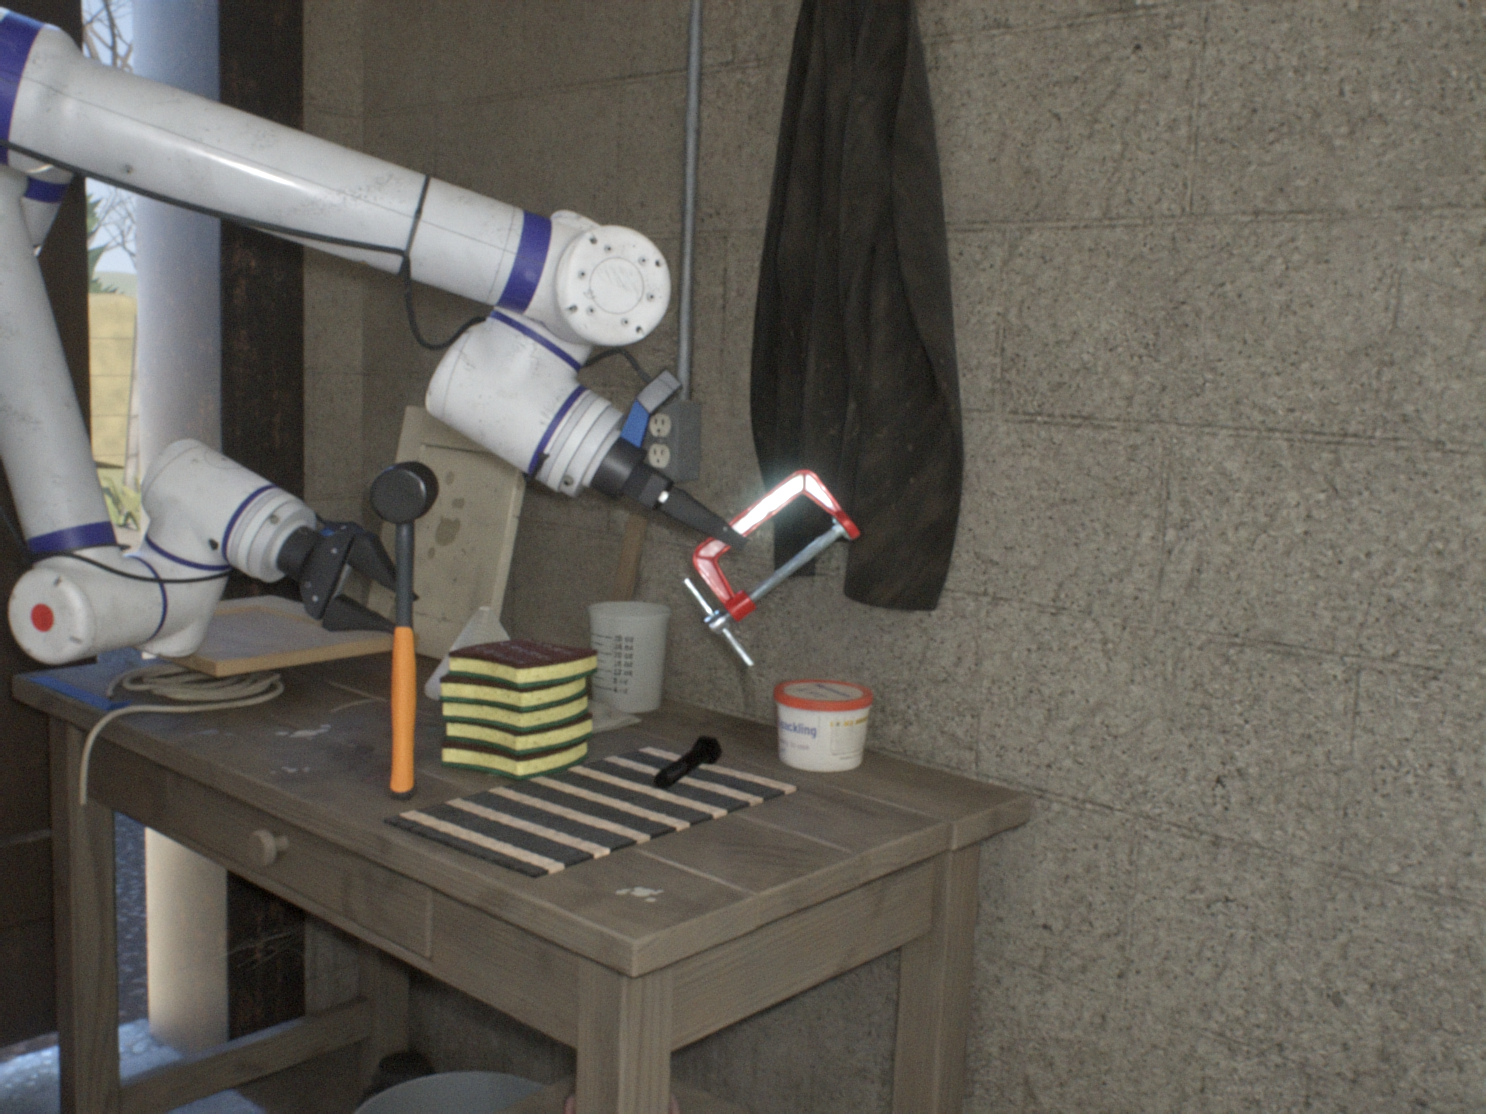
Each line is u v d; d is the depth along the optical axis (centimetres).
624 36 193.0
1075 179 150.9
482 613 189.5
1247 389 140.4
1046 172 153.0
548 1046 220.4
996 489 160.1
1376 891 136.0
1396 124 129.5
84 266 235.1
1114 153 147.8
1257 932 144.0
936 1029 156.9
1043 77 152.4
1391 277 131.0
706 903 122.0
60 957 194.7
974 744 164.9
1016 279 156.4
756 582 184.8
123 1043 253.1
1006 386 158.3
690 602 193.0
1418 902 133.5
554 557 210.7
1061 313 153.2
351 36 230.8
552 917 120.0
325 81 228.4
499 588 203.4
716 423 187.3
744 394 183.8
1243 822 144.0
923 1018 157.9
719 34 181.8
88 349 237.2
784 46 175.2
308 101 226.7
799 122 161.9
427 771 156.1
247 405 224.0
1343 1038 139.1
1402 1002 135.1
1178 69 142.6
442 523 213.6
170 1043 249.3
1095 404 151.3
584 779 153.8
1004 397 158.5
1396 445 131.8
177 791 172.3
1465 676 129.4
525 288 123.5
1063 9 150.2
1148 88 144.8
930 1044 157.6
